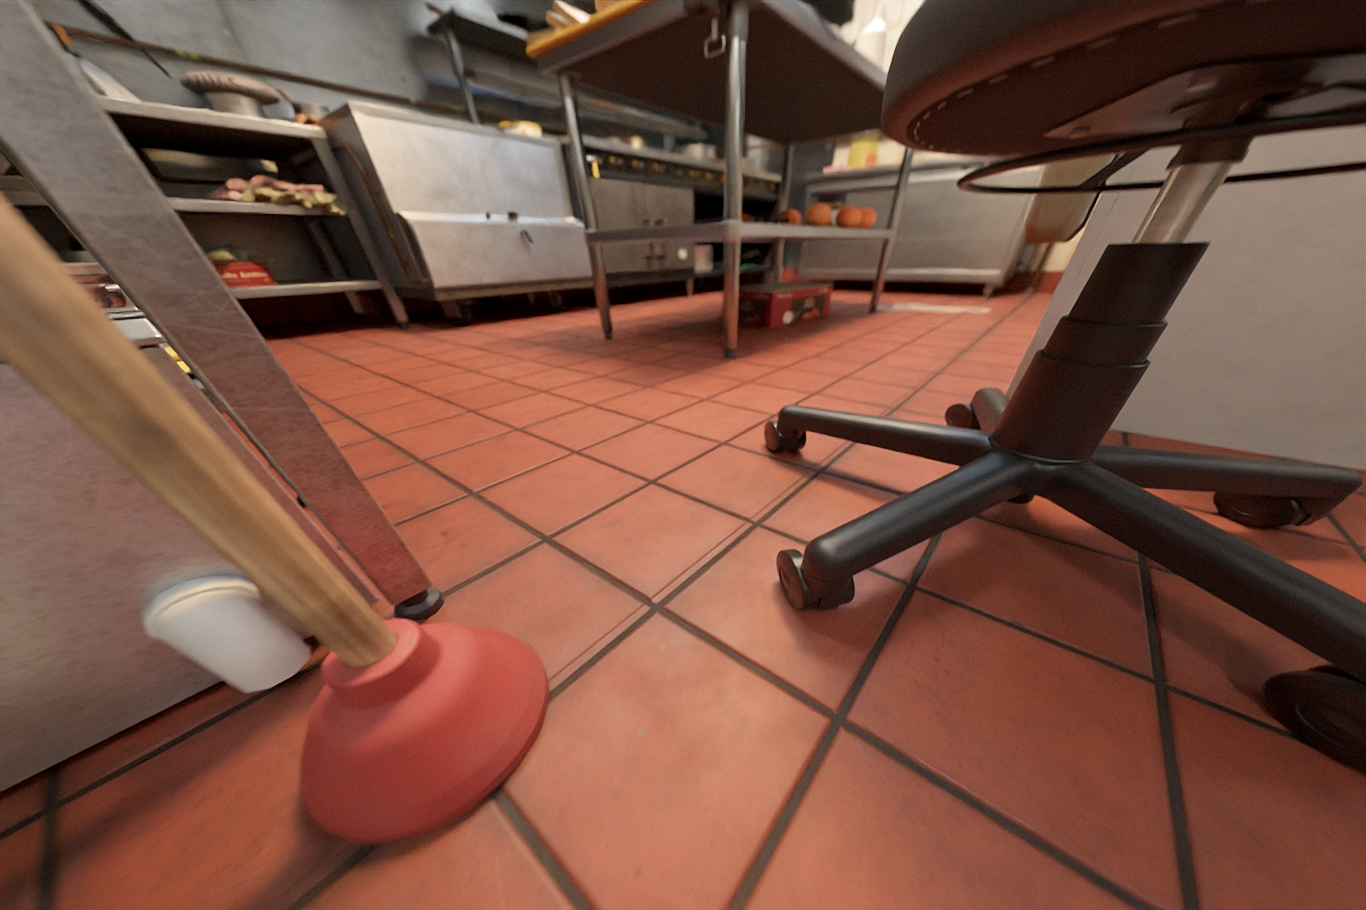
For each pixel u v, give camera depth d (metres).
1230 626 0.334
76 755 0.264
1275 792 0.234
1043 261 2.454
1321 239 0.482
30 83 0.150
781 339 1.416
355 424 0.781
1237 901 0.196
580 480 0.569
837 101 1.296
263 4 1.601
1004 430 0.402
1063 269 2.462
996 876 0.205
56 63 0.152
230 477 0.148
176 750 0.266
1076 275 0.619
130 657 0.257
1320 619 0.244
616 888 0.204
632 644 0.330
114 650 0.251
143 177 0.175
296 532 0.172
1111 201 0.562
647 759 0.255
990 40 0.193
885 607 0.359
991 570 0.397
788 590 0.354
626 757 0.256
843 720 0.275
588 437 0.701
